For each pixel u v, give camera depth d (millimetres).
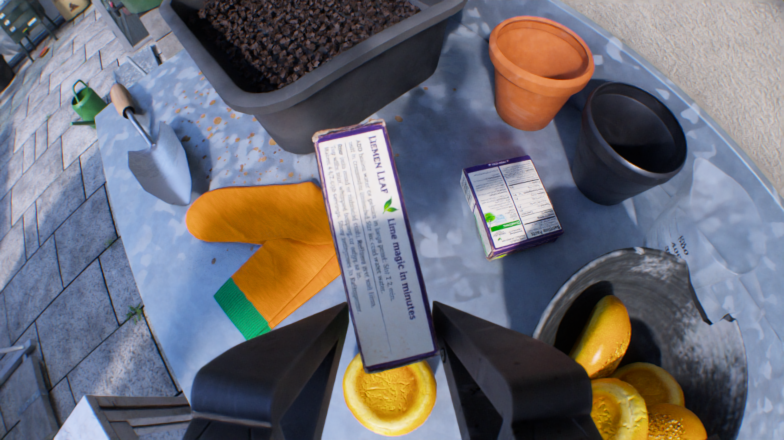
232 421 64
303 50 352
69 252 1374
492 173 328
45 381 1116
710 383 202
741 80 225
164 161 392
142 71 1475
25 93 2095
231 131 412
